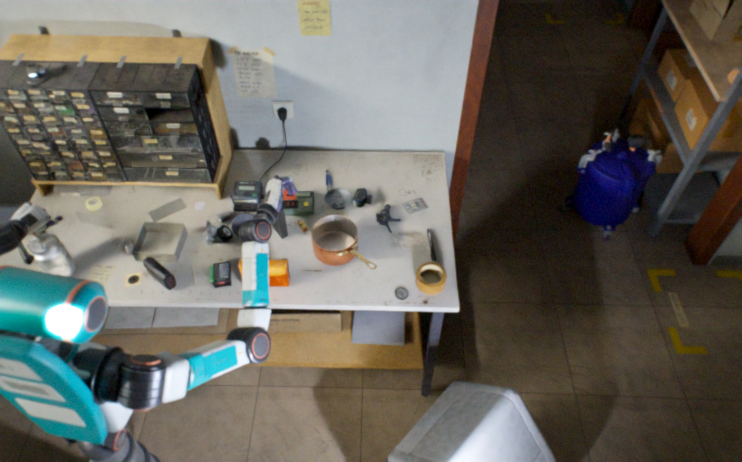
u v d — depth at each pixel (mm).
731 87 2440
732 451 2416
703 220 2914
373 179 2367
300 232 2193
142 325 2564
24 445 2458
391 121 2376
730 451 2416
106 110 2046
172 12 2049
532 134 3652
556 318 2811
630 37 4304
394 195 2310
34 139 2117
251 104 2333
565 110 3795
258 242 1681
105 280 2062
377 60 2165
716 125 2557
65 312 1205
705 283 2934
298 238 2175
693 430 2470
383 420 2500
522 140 3618
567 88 3939
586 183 3003
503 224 3189
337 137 2447
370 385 2601
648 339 2738
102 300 1277
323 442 2444
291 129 2422
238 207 2255
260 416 2517
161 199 2307
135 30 2106
